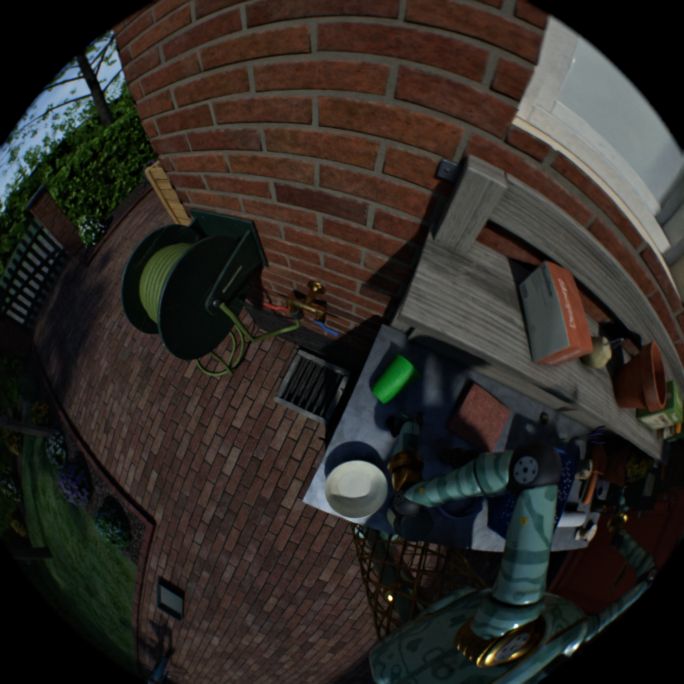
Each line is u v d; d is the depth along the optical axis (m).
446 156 0.247
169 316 0.455
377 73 0.165
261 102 0.241
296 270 0.714
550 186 0.194
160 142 0.340
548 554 0.118
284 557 1.076
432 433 0.557
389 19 0.079
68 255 1.883
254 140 0.321
